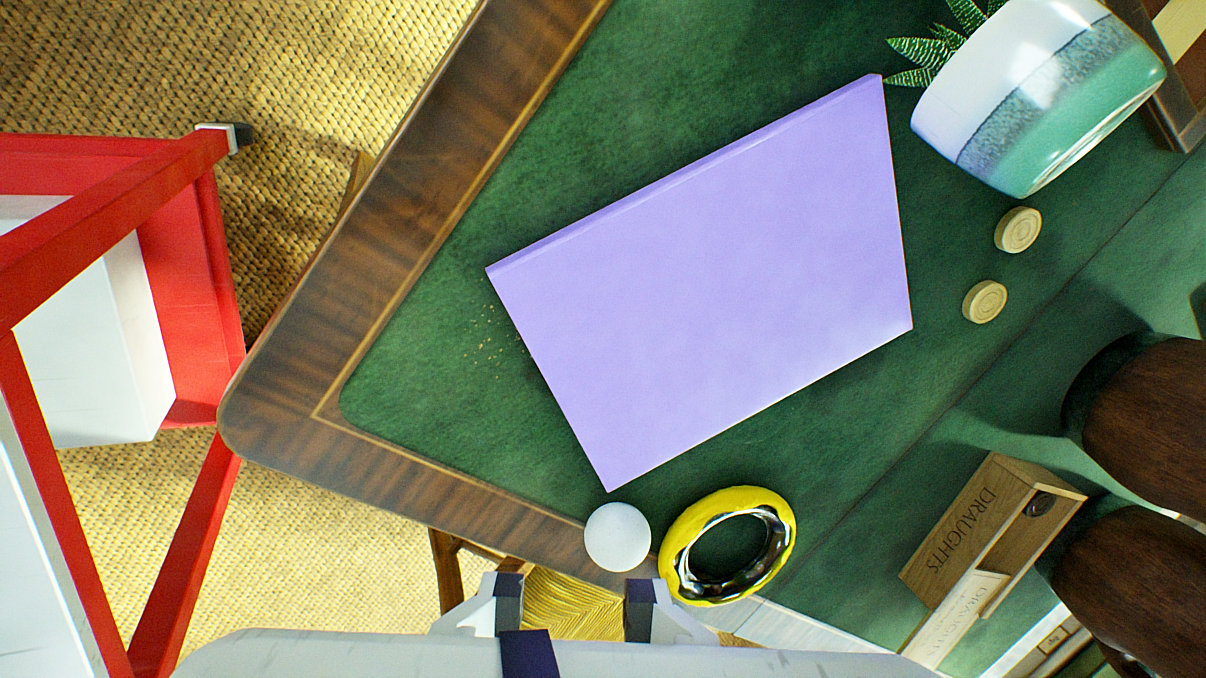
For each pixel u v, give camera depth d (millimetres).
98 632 404
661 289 337
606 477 385
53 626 368
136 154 682
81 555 389
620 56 287
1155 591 508
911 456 482
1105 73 247
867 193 349
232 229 929
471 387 341
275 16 830
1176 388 434
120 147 675
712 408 386
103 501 1056
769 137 316
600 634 890
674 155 316
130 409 687
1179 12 356
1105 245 440
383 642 163
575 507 403
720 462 423
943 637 546
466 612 191
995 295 419
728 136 320
